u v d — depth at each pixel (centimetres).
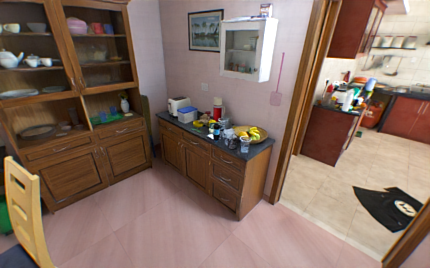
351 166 274.4
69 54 156.6
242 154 154.4
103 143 202.2
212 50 196.2
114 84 190.1
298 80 146.1
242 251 162.0
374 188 233.7
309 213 198.7
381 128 375.7
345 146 296.2
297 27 135.6
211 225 184.6
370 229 182.4
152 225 183.4
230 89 198.2
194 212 198.2
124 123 211.5
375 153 307.1
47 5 137.9
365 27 201.8
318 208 204.8
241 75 163.1
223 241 169.9
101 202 207.8
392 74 370.9
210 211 199.7
